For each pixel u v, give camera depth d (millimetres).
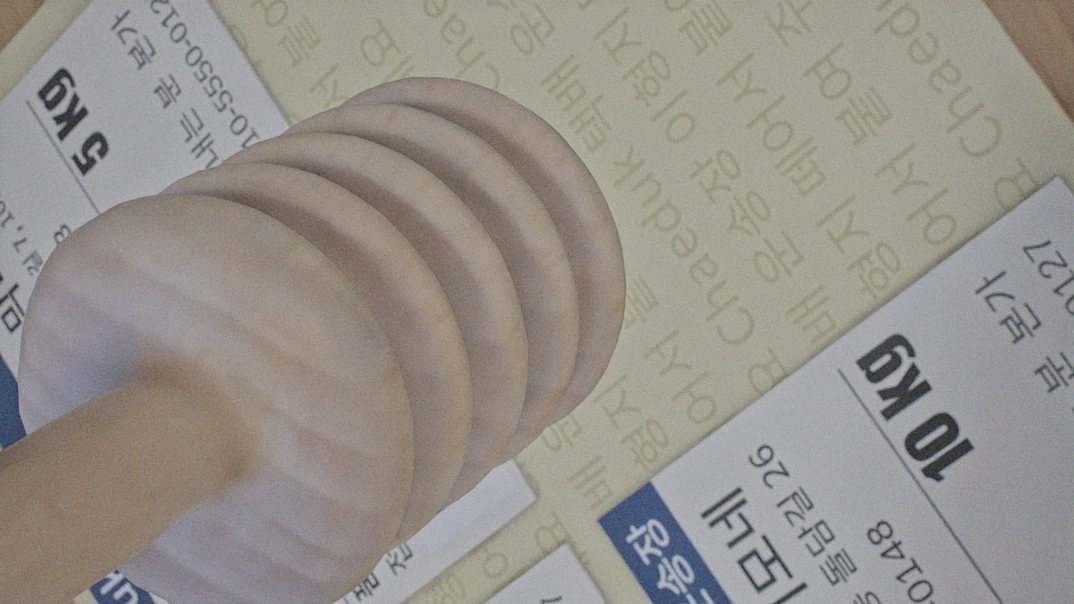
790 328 373
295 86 417
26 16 449
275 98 420
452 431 108
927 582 367
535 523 406
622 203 386
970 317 356
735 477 382
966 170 353
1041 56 345
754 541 382
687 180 378
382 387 102
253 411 103
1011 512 358
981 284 354
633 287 387
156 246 103
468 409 108
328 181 108
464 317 111
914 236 359
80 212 448
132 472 97
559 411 125
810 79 364
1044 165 347
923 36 353
